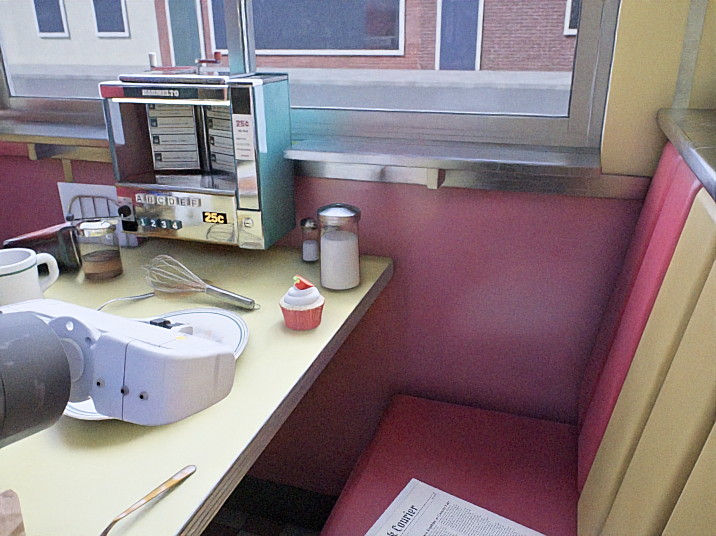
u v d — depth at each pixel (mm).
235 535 1516
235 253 1226
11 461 646
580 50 1020
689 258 639
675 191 786
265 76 1078
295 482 1497
